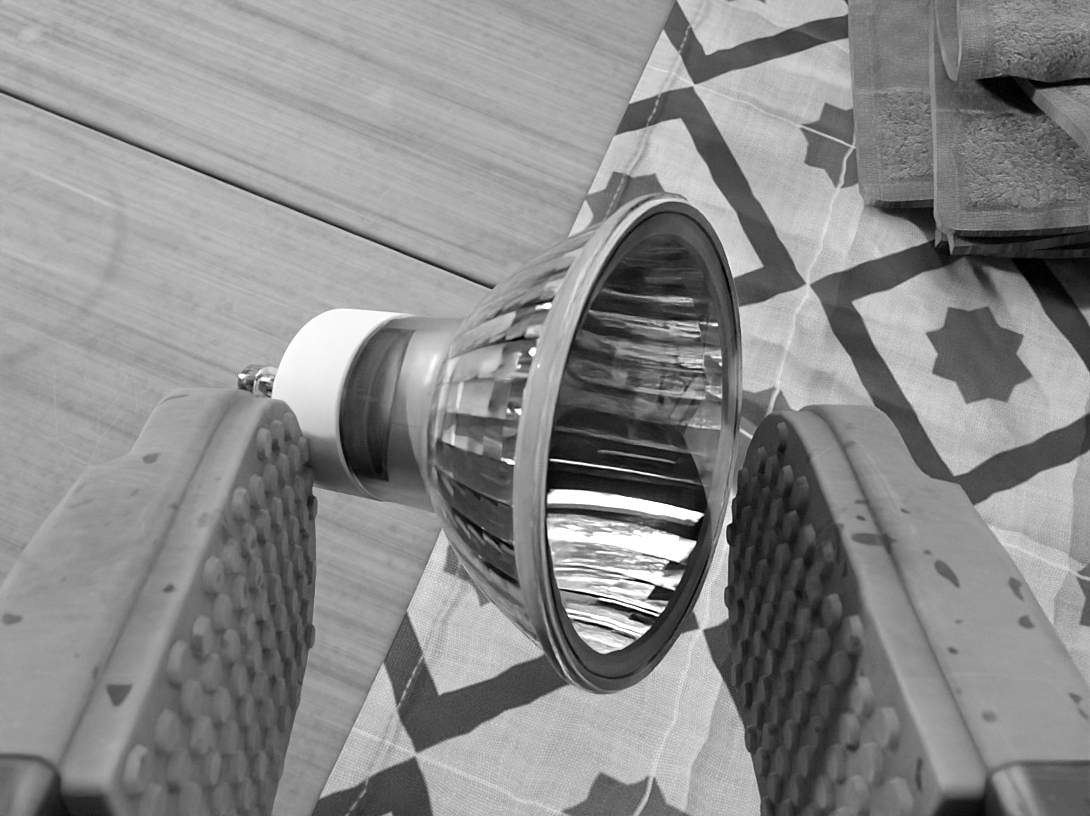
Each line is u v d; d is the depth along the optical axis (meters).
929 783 0.058
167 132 0.252
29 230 0.238
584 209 0.257
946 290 0.261
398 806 0.199
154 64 0.260
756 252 0.258
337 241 0.247
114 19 0.263
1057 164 0.250
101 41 0.260
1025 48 0.250
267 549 0.087
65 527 0.070
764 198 0.265
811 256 0.260
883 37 0.283
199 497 0.075
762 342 0.248
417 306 0.243
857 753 0.070
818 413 0.091
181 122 0.254
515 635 0.214
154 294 0.236
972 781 0.057
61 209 0.241
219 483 0.076
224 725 0.076
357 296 0.242
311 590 0.108
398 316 0.106
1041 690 0.062
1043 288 0.265
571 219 0.257
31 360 0.226
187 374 0.229
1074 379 0.255
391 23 0.274
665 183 0.263
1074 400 0.252
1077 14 0.256
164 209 0.244
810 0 0.294
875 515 0.076
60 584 0.065
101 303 0.233
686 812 0.205
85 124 0.252
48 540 0.069
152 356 0.230
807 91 0.280
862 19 0.286
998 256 0.263
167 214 0.244
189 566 0.068
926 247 0.265
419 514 0.223
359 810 0.198
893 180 0.264
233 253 0.242
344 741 0.204
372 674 0.209
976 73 0.254
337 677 0.208
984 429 0.247
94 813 0.055
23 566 0.067
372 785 0.200
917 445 0.243
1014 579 0.071
